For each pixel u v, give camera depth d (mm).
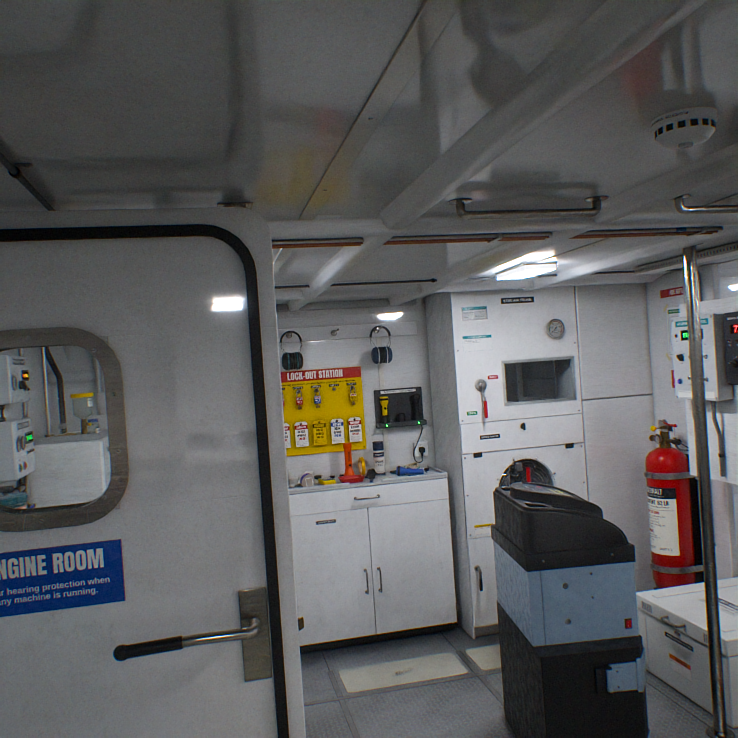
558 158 1453
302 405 4296
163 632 1545
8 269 1483
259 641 1584
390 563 4048
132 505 1533
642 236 2430
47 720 1494
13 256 1485
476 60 941
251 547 1587
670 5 758
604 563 2645
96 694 1515
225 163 1328
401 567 4062
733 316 3163
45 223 1499
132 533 1533
